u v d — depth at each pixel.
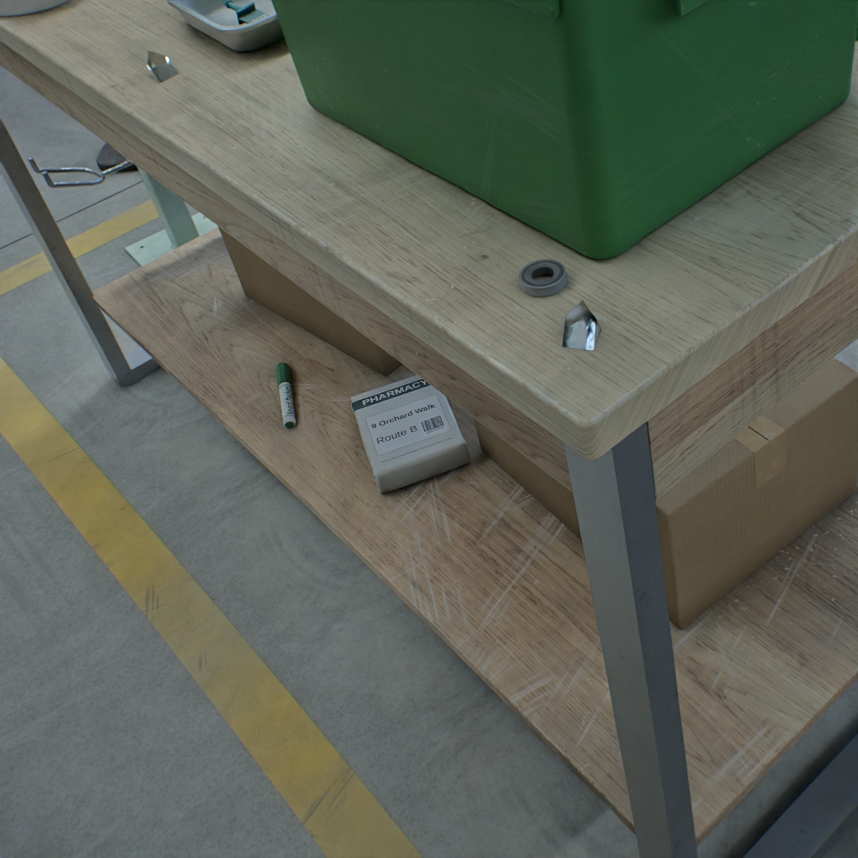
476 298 0.742
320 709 1.553
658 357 0.676
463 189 0.838
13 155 1.819
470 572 1.435
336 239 0.816
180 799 1.487
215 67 1.051
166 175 1.250
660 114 0.716
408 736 1.503
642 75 0.688
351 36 0.836
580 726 1.258
